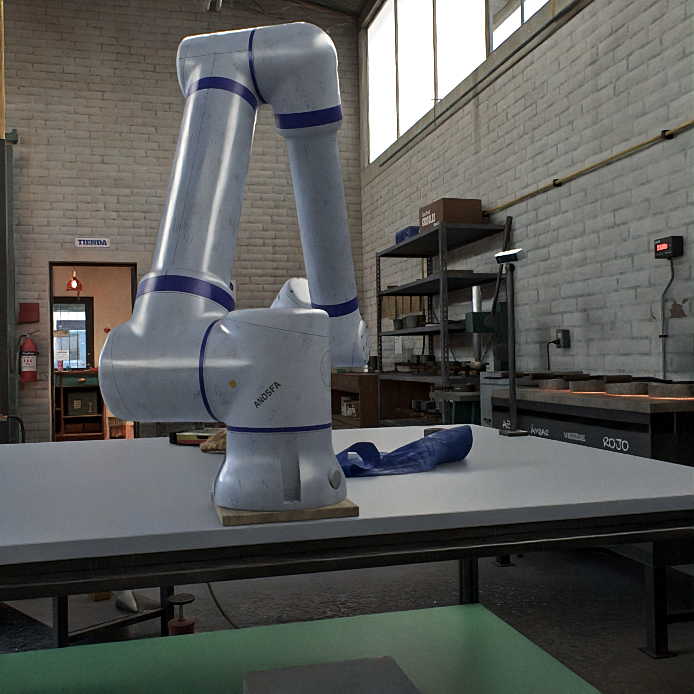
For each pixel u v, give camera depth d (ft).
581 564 12.222
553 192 15.209
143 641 7.107
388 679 5.081
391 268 25.443
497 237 17.712
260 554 3.426
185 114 4.411
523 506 3.724
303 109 4.513
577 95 14.303
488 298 18.244
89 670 6.461
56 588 3.207
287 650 6.821
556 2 14.955
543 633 9.239
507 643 6.887
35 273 25.952
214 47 4.511
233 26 27.776
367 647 6.855
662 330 11.950
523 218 16.434
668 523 4.004
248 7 27.621
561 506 3.772
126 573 3.314
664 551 8.507
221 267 4.043
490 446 6.178
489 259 18.110
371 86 28.149
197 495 4.193
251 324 3.549
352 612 10.131
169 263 3.945
